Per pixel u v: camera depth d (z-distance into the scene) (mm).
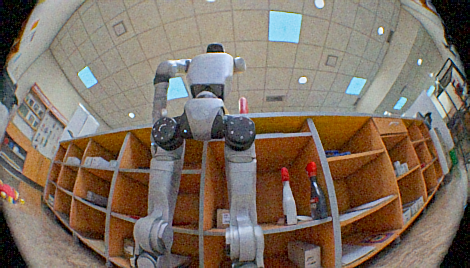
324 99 3239
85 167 636
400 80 1661
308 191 678
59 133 1708
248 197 336
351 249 415
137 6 1190
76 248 277
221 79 482
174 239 835
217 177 853
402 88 1835
